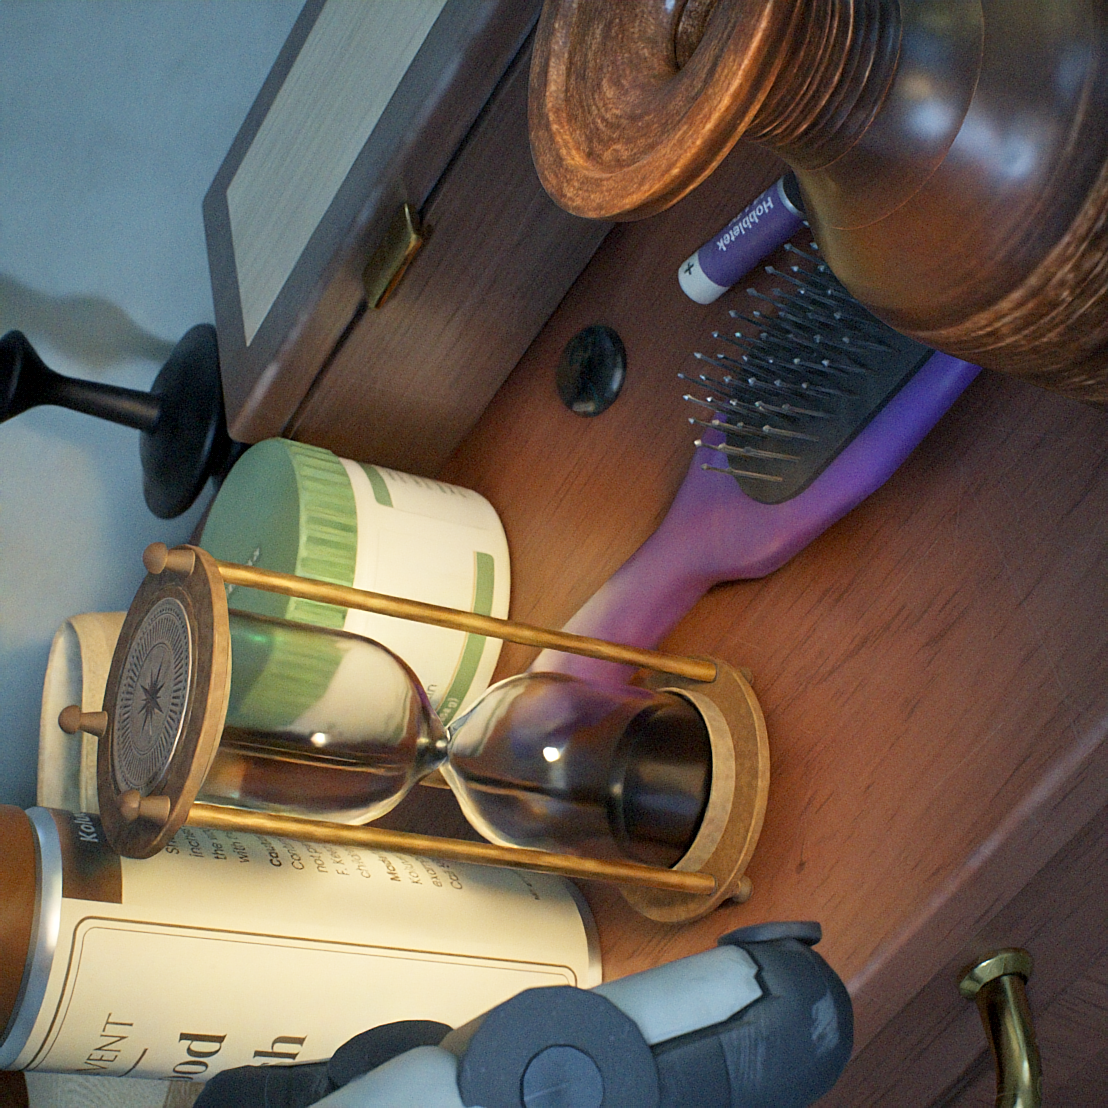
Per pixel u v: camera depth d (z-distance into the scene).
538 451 0.622
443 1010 0.501
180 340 0.764
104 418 0.731
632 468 0.569
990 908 0.429
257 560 0.605
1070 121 0.308
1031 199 0.312
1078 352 0.339
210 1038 0.472
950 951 0.439
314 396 0.626
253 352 0.628
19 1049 0.453
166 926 0.463
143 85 0.758
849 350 0.452
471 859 0.436
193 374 0.728
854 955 0.441
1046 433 0.421
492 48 0.534
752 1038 0.218
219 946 0.469
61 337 0.832
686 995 0.220
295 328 0.602
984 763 0.417
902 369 0.436
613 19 0.324
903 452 0.447
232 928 0.472
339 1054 0.273
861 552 0.468
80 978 0.451
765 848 0.477
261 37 0.756
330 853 0.509
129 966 0.457
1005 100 0.309
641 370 0.576
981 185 0.313
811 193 0.335
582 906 0.539
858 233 0.331
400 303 0.601
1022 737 0.409
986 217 0.315
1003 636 0.420
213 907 0.472
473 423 0.651
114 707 0.443
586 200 0.310
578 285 0.621
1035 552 0.416
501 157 0.564
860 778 0.451
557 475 0.608
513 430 0.640
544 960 0.519
